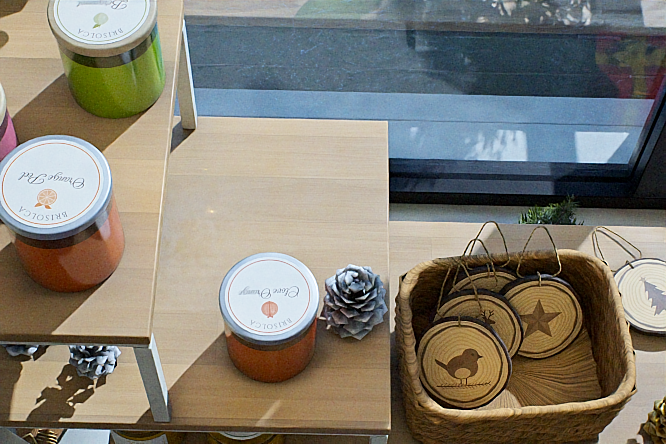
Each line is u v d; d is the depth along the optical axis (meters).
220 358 0.907
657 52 1.699
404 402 1.050
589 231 1.161
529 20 1.660
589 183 1.611
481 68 1.737
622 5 1.677
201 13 1.656
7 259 0.776
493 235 1.156
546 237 1.156
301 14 1.658
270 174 0.991
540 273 1.067
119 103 0.817
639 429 1.059
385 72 1.749
